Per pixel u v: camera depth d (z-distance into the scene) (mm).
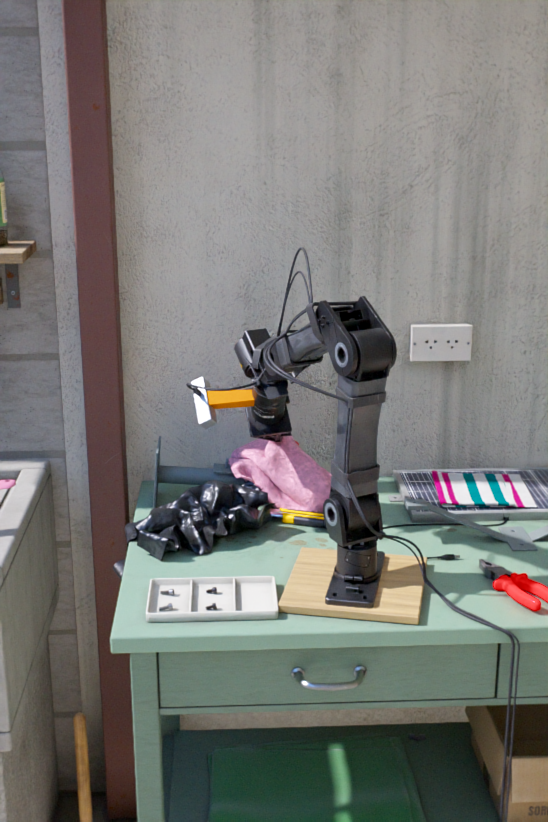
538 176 2053
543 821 1973
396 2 1947
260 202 2041
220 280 2081
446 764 2172
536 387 2179
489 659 1649
